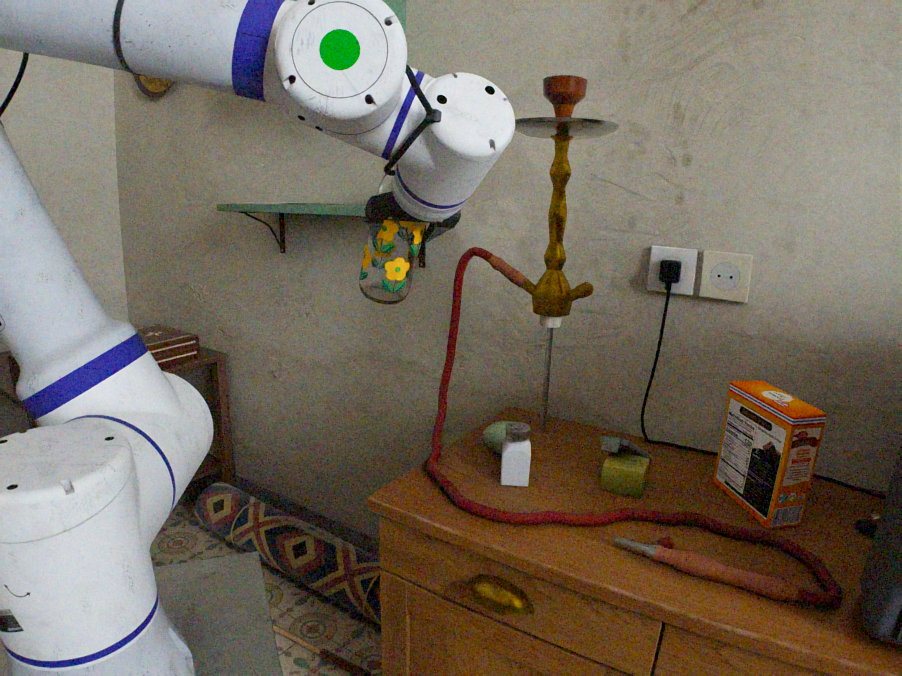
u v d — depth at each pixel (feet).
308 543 4.899
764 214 3.006
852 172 2.716
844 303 2.863
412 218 2.488
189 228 5.934
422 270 4.358
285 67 1.292
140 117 6.116
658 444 3.487
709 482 3.004
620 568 2.284
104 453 1.549
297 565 4.818
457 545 2.554
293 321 5.278
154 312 6.670
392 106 1.579
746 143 2.981
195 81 1.431
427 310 4.406
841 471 3.015
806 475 2.488
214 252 5.759
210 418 2.425
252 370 5.777
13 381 4.754
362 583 4.487
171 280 6.320
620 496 2.865
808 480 2.498
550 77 2.800
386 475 5.007
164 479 1.868
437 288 4.315
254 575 2.445
